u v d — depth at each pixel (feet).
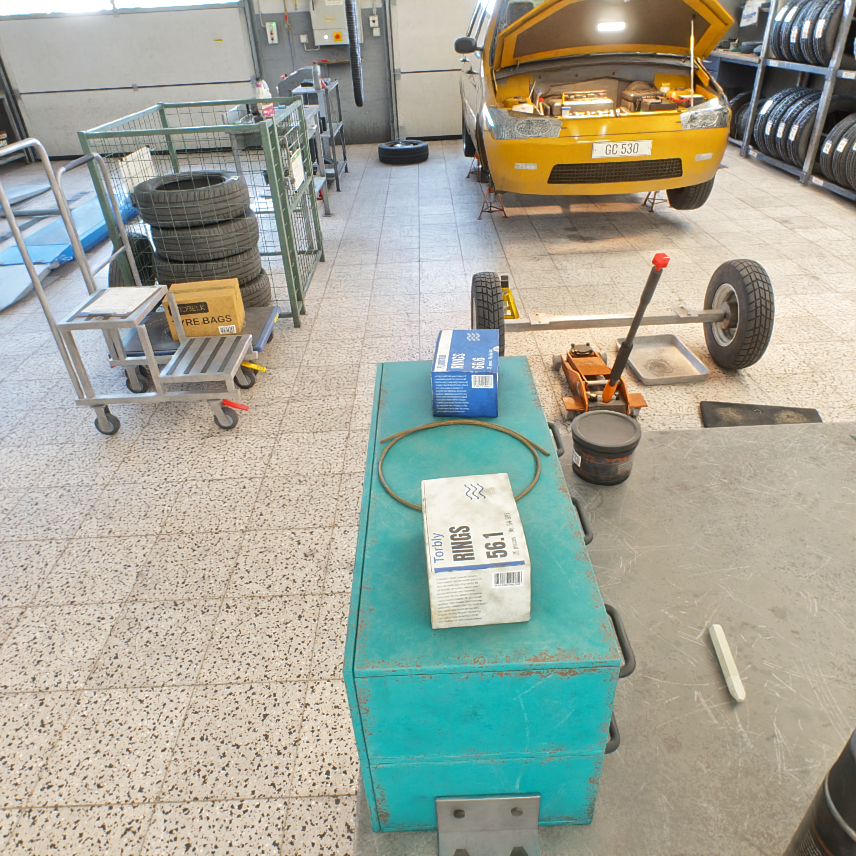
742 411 8.614
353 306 12.574
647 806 1.956
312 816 4.618
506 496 1.708
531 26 12.914
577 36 13.568
